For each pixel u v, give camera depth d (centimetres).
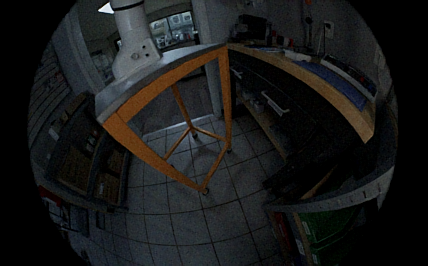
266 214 55.6
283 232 34.7
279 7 37.9
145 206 71.1
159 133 131.5
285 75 28.1
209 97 167.9
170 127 135.3
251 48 37.7
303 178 67.8
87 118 67.5
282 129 64.3
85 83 49.2
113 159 80.5
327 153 50.1
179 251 43.7
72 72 31.8
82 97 47.4
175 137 122.8
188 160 100.8
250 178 80.7
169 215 66.3
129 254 30.3
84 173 38.4
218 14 52.8
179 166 97.5
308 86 20.8
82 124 59.0
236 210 65.3
